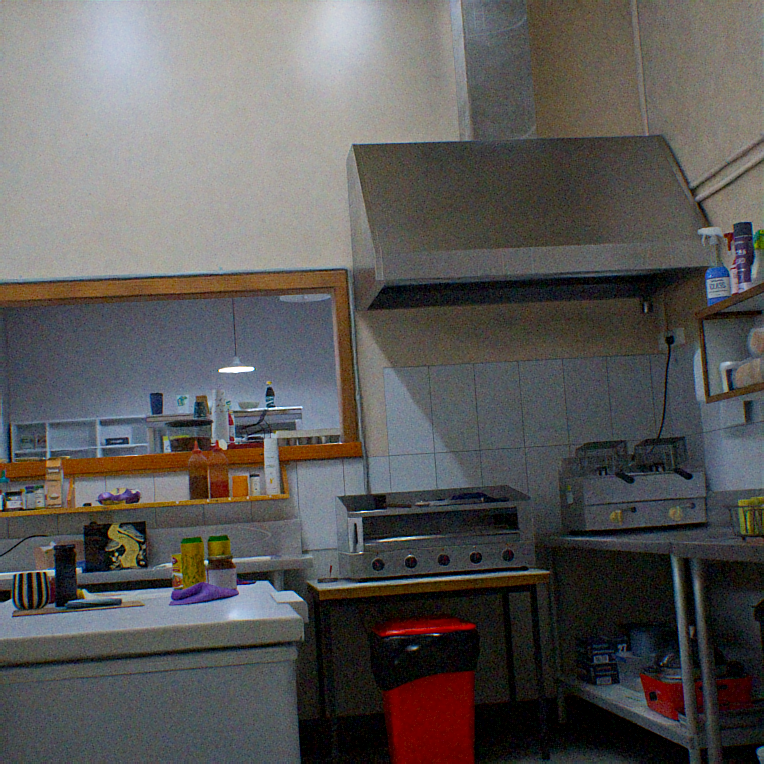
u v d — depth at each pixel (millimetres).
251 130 6198
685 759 5231
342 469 6068
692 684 4329
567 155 5998
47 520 5872
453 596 5434
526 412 6212
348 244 6198
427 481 6113
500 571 5624
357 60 6304
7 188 6020
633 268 5526
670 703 4590
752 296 4705
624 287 6343
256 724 2379
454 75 6359
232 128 6188
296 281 6127
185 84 6182
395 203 5652
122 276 6021
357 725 5949
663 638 5366
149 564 5841
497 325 6248
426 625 5358
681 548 4247
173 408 16112
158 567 5304
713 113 5607
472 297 6240
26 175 6038
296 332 16415
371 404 6127
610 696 5277
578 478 5801
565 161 5961
